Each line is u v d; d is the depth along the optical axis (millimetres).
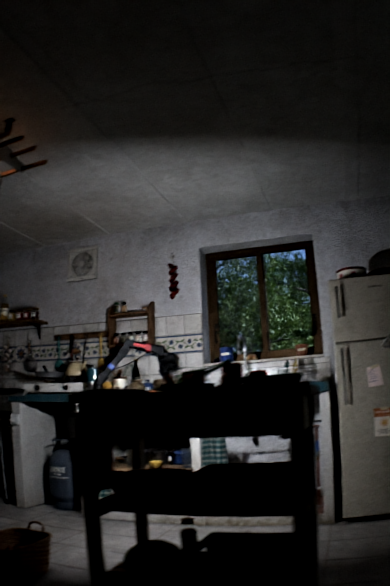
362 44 1890
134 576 1484
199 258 3879
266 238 3764
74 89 2141
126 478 1573
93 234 4131
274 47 1935
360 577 1658
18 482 3212
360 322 2815
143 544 1503
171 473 1778
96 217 3763
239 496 1467
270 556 1364
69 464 3278
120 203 3533
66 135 2547
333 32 1815
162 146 2768
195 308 3790
